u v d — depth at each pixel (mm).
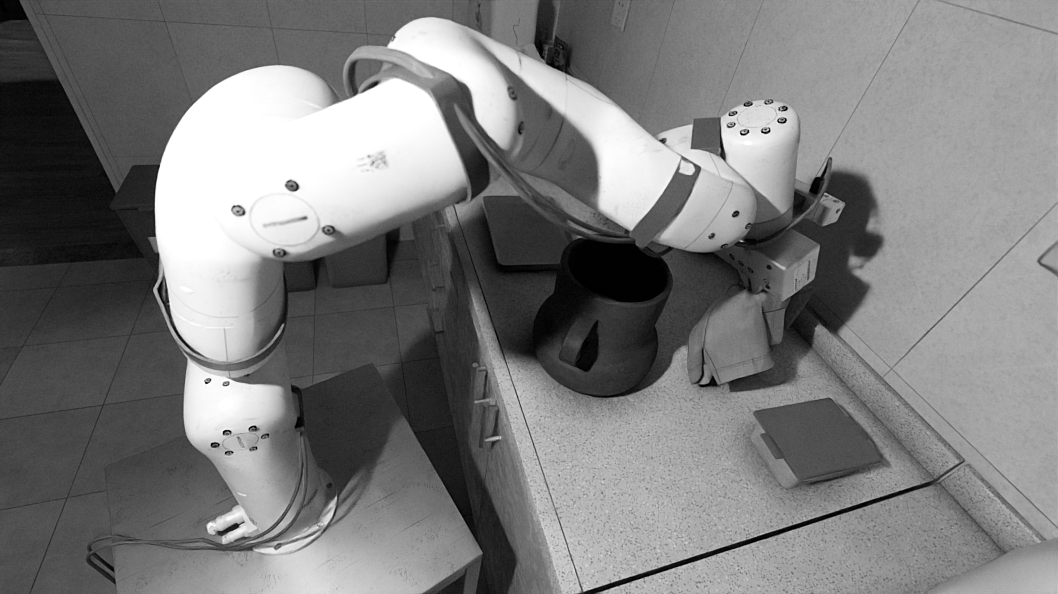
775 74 906
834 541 606
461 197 309
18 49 3307
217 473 702
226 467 504
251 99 309
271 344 424
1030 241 580
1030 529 599
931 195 677
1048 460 585
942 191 663
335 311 1899
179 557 618
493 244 940
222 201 266
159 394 1534
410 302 1992
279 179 263
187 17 1501
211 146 345
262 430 472
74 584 1141
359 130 262
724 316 659
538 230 1030
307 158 262
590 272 750
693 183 378
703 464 663
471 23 1667
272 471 532
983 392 642
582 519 584
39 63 3189
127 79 1562
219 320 384
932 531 634
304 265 1865
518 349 774
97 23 1448
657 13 1232
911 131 693
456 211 1048
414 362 1764
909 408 725
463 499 1414
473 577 717
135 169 1659
